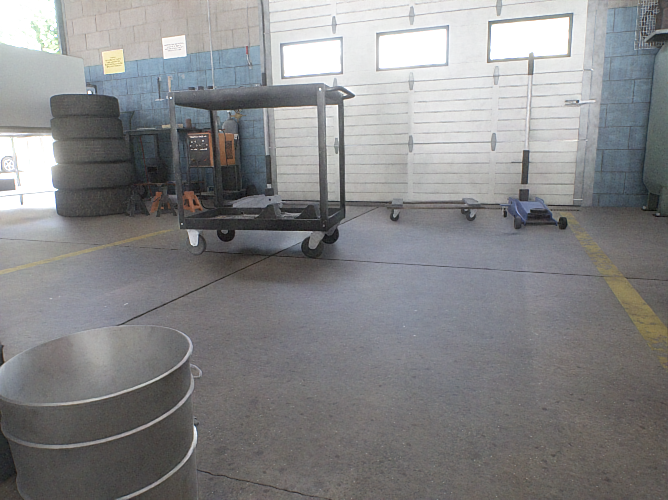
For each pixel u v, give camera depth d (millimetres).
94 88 6157
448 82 4604
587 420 999
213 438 971
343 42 4879
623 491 788
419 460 887
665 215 3713
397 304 1782
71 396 755
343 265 2398
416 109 4765
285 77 5178
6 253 2901
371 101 4907
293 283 2096
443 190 4840
